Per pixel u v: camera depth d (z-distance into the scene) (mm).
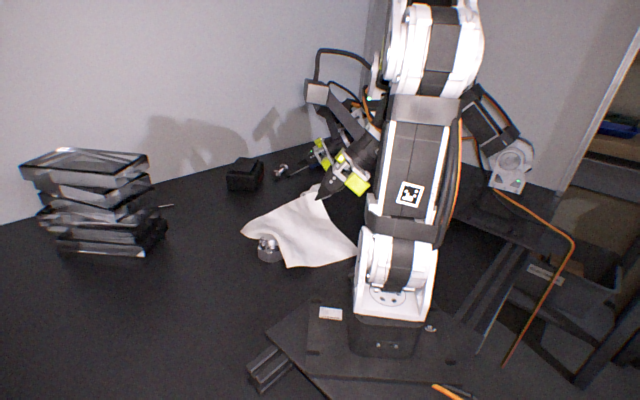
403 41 264
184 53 727
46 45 555
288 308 475
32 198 625
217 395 359
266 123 981
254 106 924
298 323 409
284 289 509
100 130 665
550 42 824
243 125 922
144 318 443
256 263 559
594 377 1129
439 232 301
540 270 1248
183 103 770
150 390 359
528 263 1270
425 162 305
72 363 380
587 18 763
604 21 745
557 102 854
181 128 790
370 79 472
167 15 672
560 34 806
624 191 908
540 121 894
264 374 353
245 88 879
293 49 947
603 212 1409
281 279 528
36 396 345
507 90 925
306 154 854
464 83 264
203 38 745
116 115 675
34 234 588
